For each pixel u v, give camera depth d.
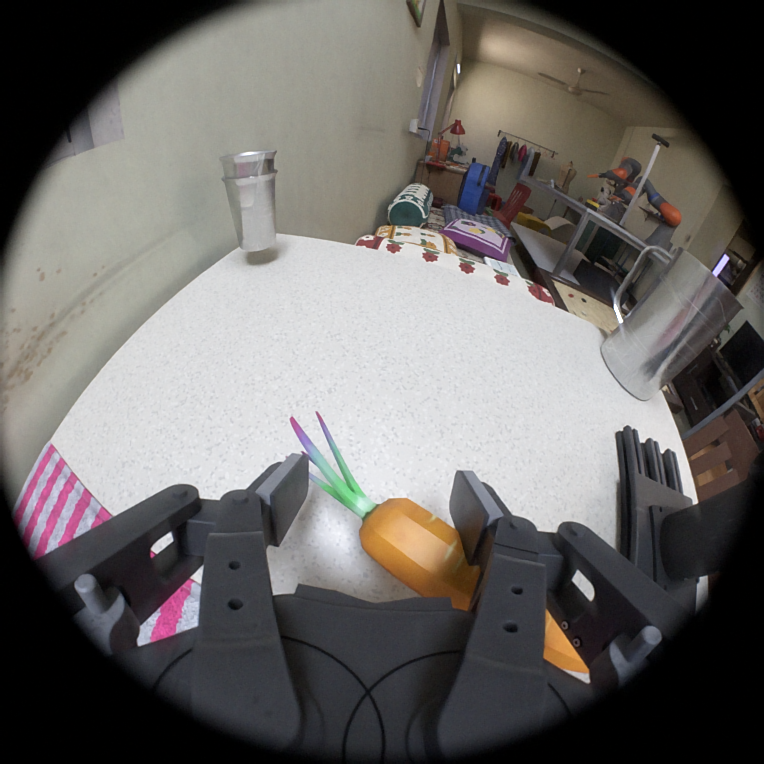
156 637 0.063
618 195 1.193
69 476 0.101
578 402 0.227
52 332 0.116
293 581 0.113
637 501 0.132
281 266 0.312
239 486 0.143
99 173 0.106
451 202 1.902
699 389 1.201
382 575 0.122
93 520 0.092
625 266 2.779
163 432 0.153
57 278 0.108
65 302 0.124
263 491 0.069
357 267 0.328
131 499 0.115
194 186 0.230
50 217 0.079
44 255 0.087
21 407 0.087
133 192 0.154
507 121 3.096
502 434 0.194
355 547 0.131
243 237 0.267
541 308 0.337
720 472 0.456
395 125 0.880
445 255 0.629
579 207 1.185
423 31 0.582
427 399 0.207
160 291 0.247
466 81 2.709
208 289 0.267
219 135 0.218
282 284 0.285
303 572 0.117
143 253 0.202
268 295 0.269
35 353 0.100
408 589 0.118
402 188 1.542
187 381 0.184
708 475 0.450
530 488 0.165
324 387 0.201
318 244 0.364
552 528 0.145
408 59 0.629
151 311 0.243
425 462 0.172
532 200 4.121
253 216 0.248
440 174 1.740
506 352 0.259
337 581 0.117
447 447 0.182
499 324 0.290
